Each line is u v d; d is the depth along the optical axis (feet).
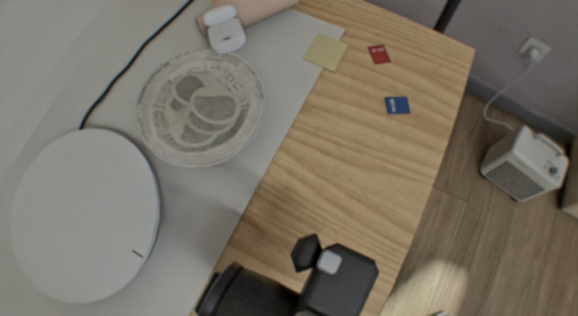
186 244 1.201
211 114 1.238
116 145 1.181
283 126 1.350
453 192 3.806
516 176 3.355
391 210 1.255
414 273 3.519
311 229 1.232
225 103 1.286
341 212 1.252
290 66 1.439
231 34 1.299
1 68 1.314
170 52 1.467
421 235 3.651
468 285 3.467
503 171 3.451
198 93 1.281
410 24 1.537
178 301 1.136
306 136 1.346
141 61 1.453
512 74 3.618
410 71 1.450
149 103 1.297
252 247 1.210
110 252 1.059
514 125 4.095
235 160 1.304
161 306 1.128
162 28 1.496
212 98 1.277
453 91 1.422
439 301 3.418
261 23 1.516
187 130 1.258
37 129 1.347
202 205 1.248
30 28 1.382
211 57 1.363
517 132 3.218
